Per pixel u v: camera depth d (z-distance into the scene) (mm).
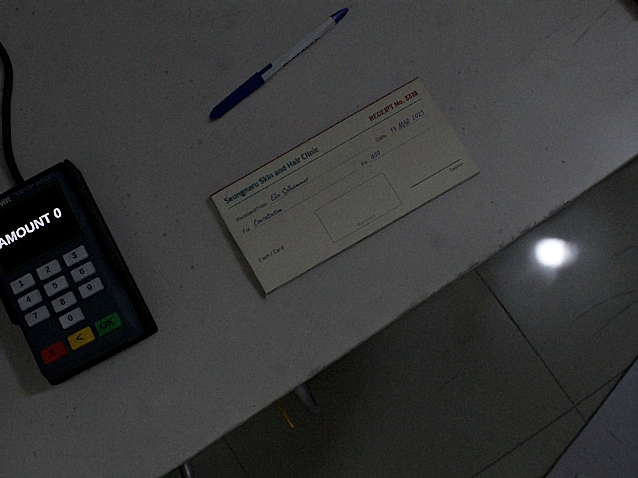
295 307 477
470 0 503
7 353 486
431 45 500
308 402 695
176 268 487
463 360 1207
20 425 478
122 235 494
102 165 503
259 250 477
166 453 467
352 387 1213
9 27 527
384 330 1225
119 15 522
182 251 489
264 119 500
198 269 486
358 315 473
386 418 1201
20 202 462
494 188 480
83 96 513
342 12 502
